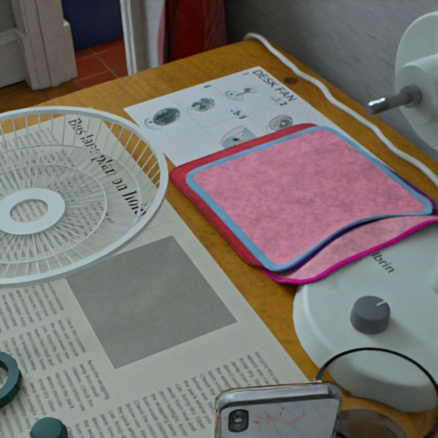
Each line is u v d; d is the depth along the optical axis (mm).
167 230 734
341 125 826
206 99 897
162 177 729
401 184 725
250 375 596
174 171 797
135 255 714
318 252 654
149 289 679
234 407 407
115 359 626
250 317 640
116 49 2727
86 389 608
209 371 604
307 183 742
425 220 650
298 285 660
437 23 420
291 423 420
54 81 2568
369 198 715
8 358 626
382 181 731
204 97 901
